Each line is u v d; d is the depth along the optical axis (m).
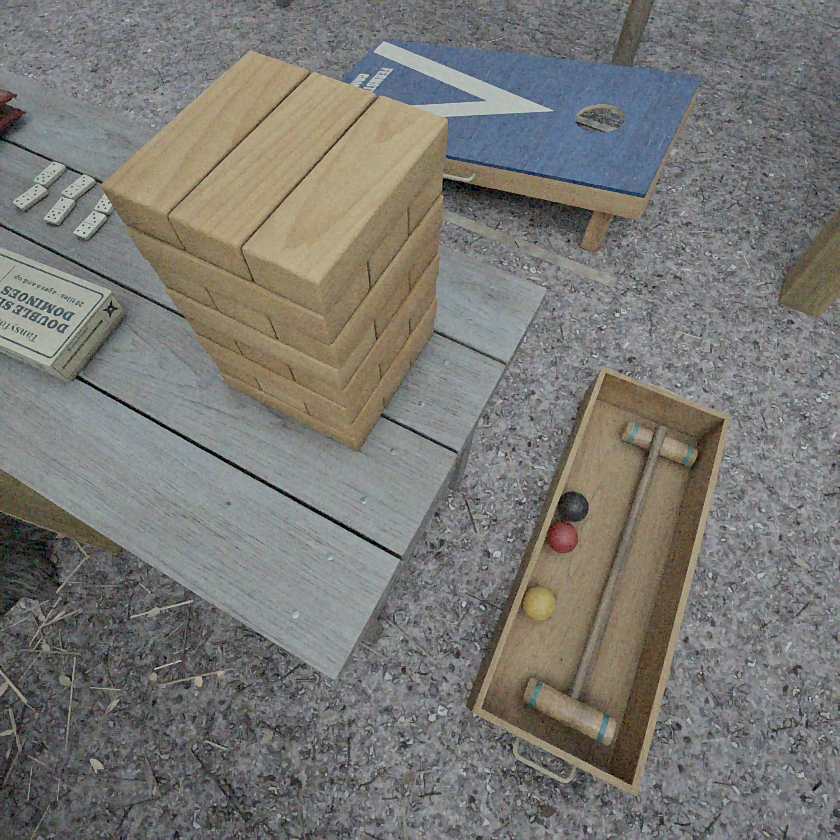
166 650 1.222
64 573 1.294
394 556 0.573
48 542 1.326
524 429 1.468
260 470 0.611
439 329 0.695
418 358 0.677
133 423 0.636
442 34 2.261
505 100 1.751
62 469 0.610
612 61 2.086
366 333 0.473
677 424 1.424
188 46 2.219
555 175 1.526
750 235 1.780
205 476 0.608
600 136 1.584
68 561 1.307
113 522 0.584
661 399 1.364
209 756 1.133
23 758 1.126
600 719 1.081
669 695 1.188
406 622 1.253
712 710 1.175
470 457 1.432
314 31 2.267
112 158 0.832
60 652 1.213
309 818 1.087
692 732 1.157
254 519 0.587
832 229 1.435
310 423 0.616
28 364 0.658
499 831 1.079
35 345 0.625
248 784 1.112
